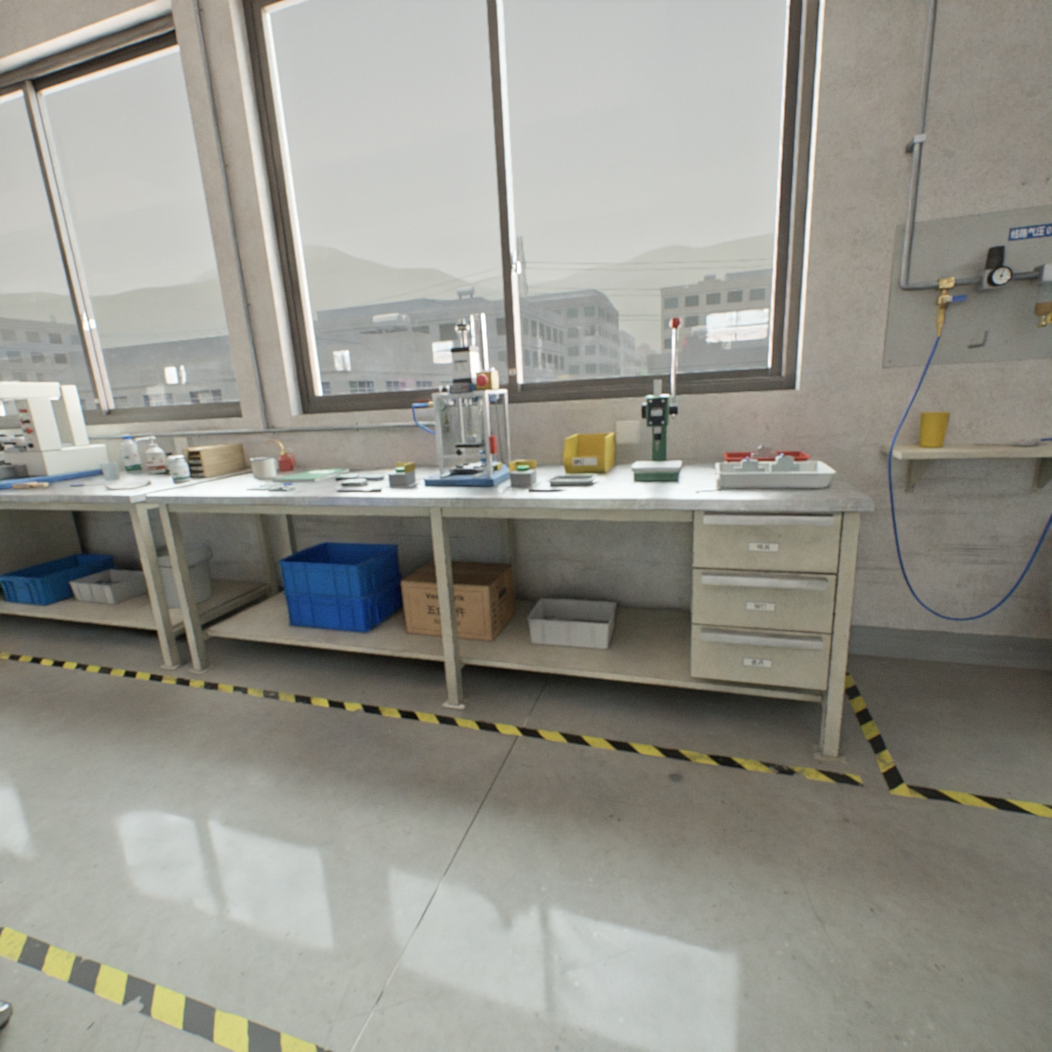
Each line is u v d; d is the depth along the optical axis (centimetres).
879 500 195.5
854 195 176.5
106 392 314.5
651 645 192.3
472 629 203.8
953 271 173.0
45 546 304.6
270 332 256.0
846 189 176.7
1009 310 171.1
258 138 239.9
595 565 234.5
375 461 255.5
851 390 189.9
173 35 247.4
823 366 190.7
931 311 177.2
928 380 182.4
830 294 185.0
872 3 164.0
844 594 142.3
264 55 233.1
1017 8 154.9
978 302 173.0
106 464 291.2
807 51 177.1
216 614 251.7
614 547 230.0
